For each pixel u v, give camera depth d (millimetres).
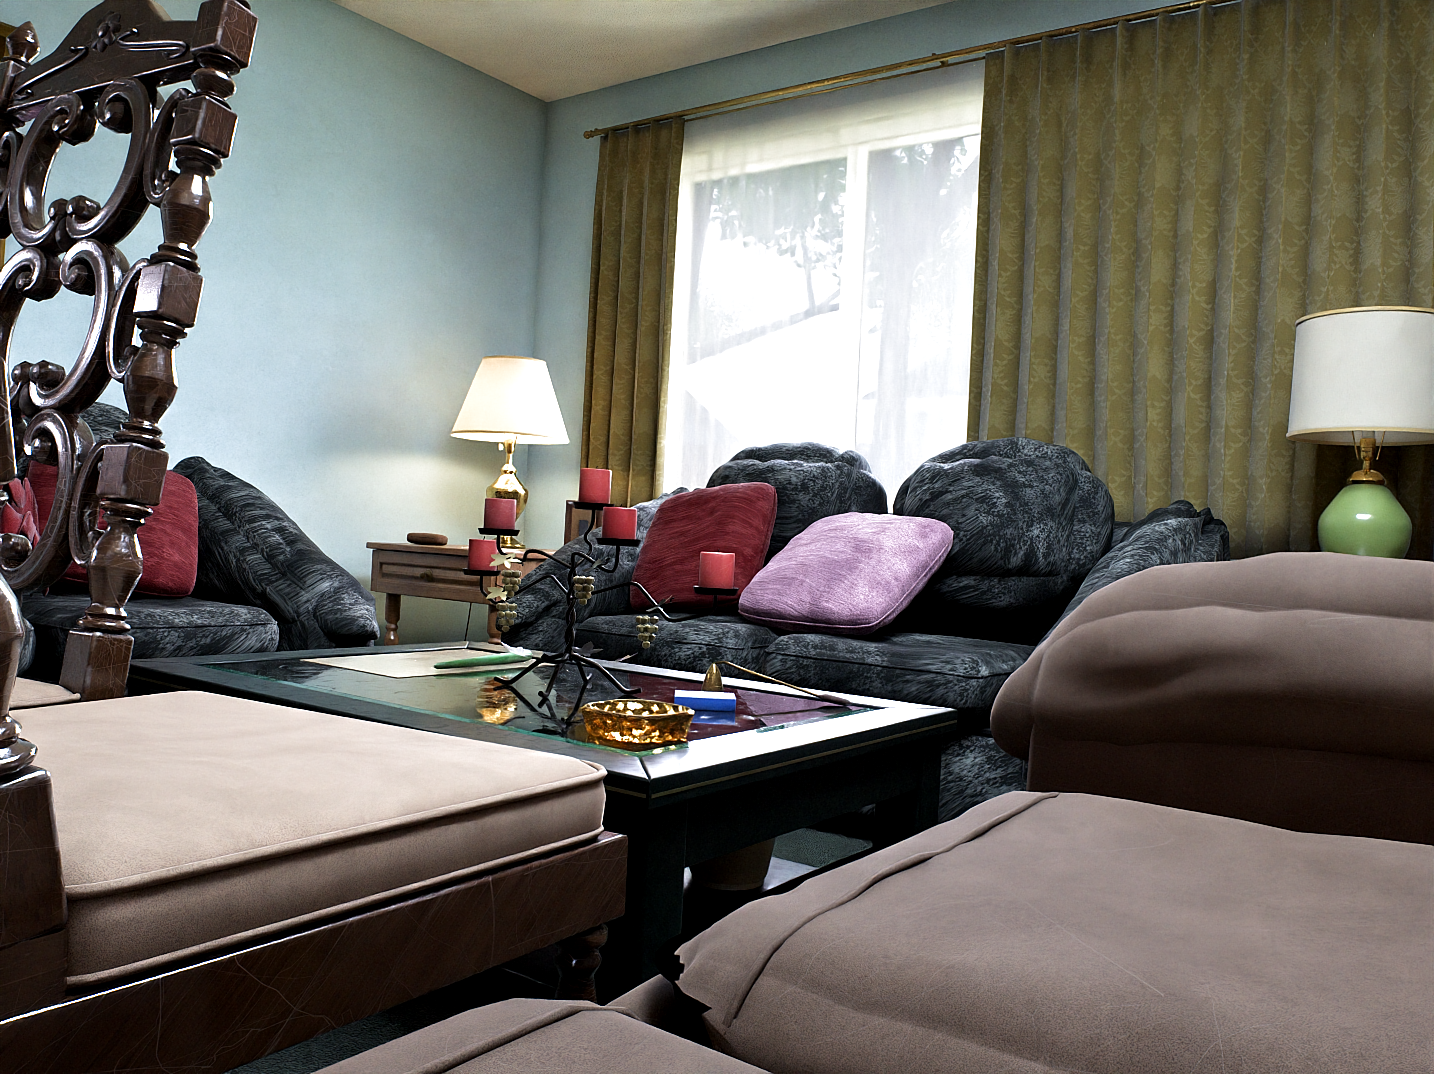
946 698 2300
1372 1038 441
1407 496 2792
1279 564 969
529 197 4666
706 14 3841
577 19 3926
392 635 3864
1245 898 638
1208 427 3098
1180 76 3150
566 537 3959
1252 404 3039
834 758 1512
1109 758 997
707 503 3177
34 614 2400
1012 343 3424
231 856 566
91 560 1044
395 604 3862
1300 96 2952
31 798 481
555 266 4662
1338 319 2530
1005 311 3420
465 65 4356
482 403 3870
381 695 1676
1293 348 2962
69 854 528
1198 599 975
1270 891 646
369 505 4092
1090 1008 480
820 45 3941
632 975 1220
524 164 4634
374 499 4109
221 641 2522
